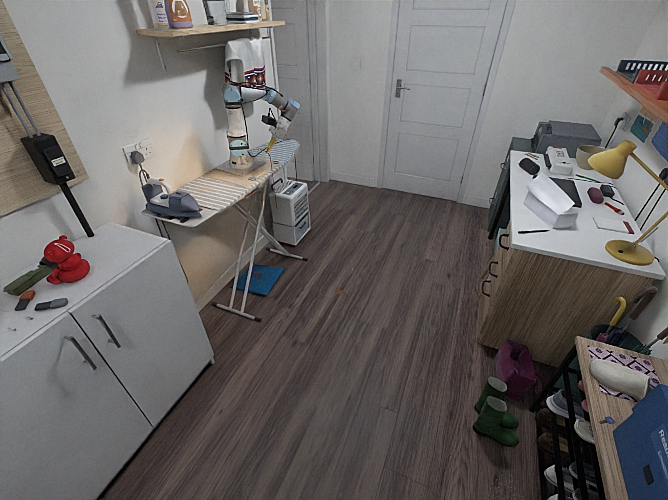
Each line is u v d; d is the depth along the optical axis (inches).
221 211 60.05
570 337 65.22
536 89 100.49
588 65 92.79
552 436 52.05
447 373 70.54
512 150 94.99
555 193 63.05
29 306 40.84
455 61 105.17
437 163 125.73
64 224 50.77
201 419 62.87
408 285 92.40
